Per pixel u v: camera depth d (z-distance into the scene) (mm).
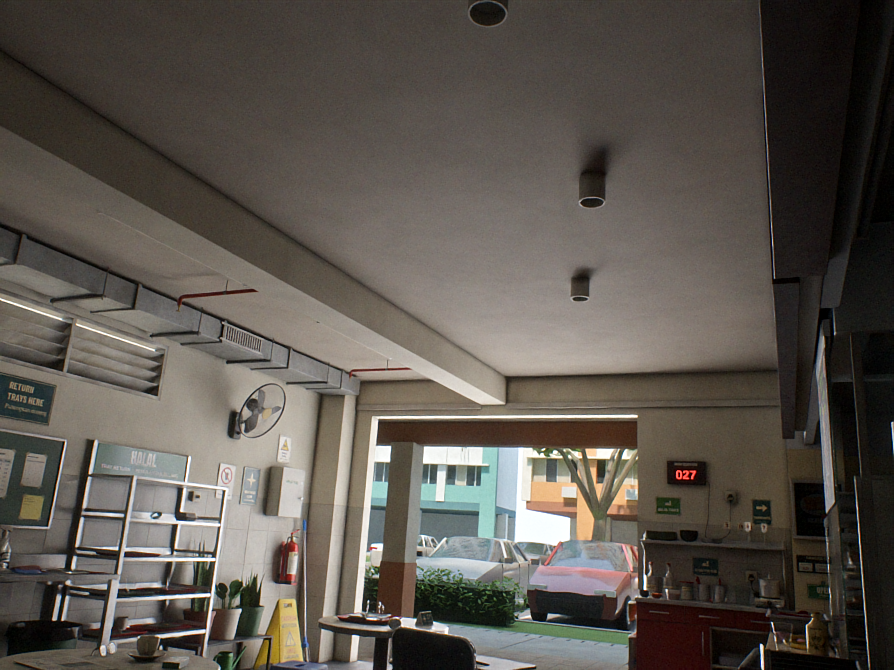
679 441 6698
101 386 5460
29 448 4899
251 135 3168
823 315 3349
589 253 4198
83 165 2994
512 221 3846
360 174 3449
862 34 1315
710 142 2989
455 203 3683
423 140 3117
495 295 5020
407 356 5720
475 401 7599
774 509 6248
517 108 2843
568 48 2481
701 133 2930
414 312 5522
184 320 5606
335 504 7669
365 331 5089
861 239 2483
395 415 7928
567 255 4248
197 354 6376
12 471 4784
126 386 5770
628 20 2332
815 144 1597
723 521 6209
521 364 6909
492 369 7137
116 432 5563
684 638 5892
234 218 3819
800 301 2733
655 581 6331
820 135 1562
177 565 6053
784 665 2258
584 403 7108
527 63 2573
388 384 8062
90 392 5371
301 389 7734
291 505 7230
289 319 5926
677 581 6402
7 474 4752
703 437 6625
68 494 5166
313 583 7505
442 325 5811
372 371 7628
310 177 3511
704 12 2276
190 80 2802
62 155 2907
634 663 6108
